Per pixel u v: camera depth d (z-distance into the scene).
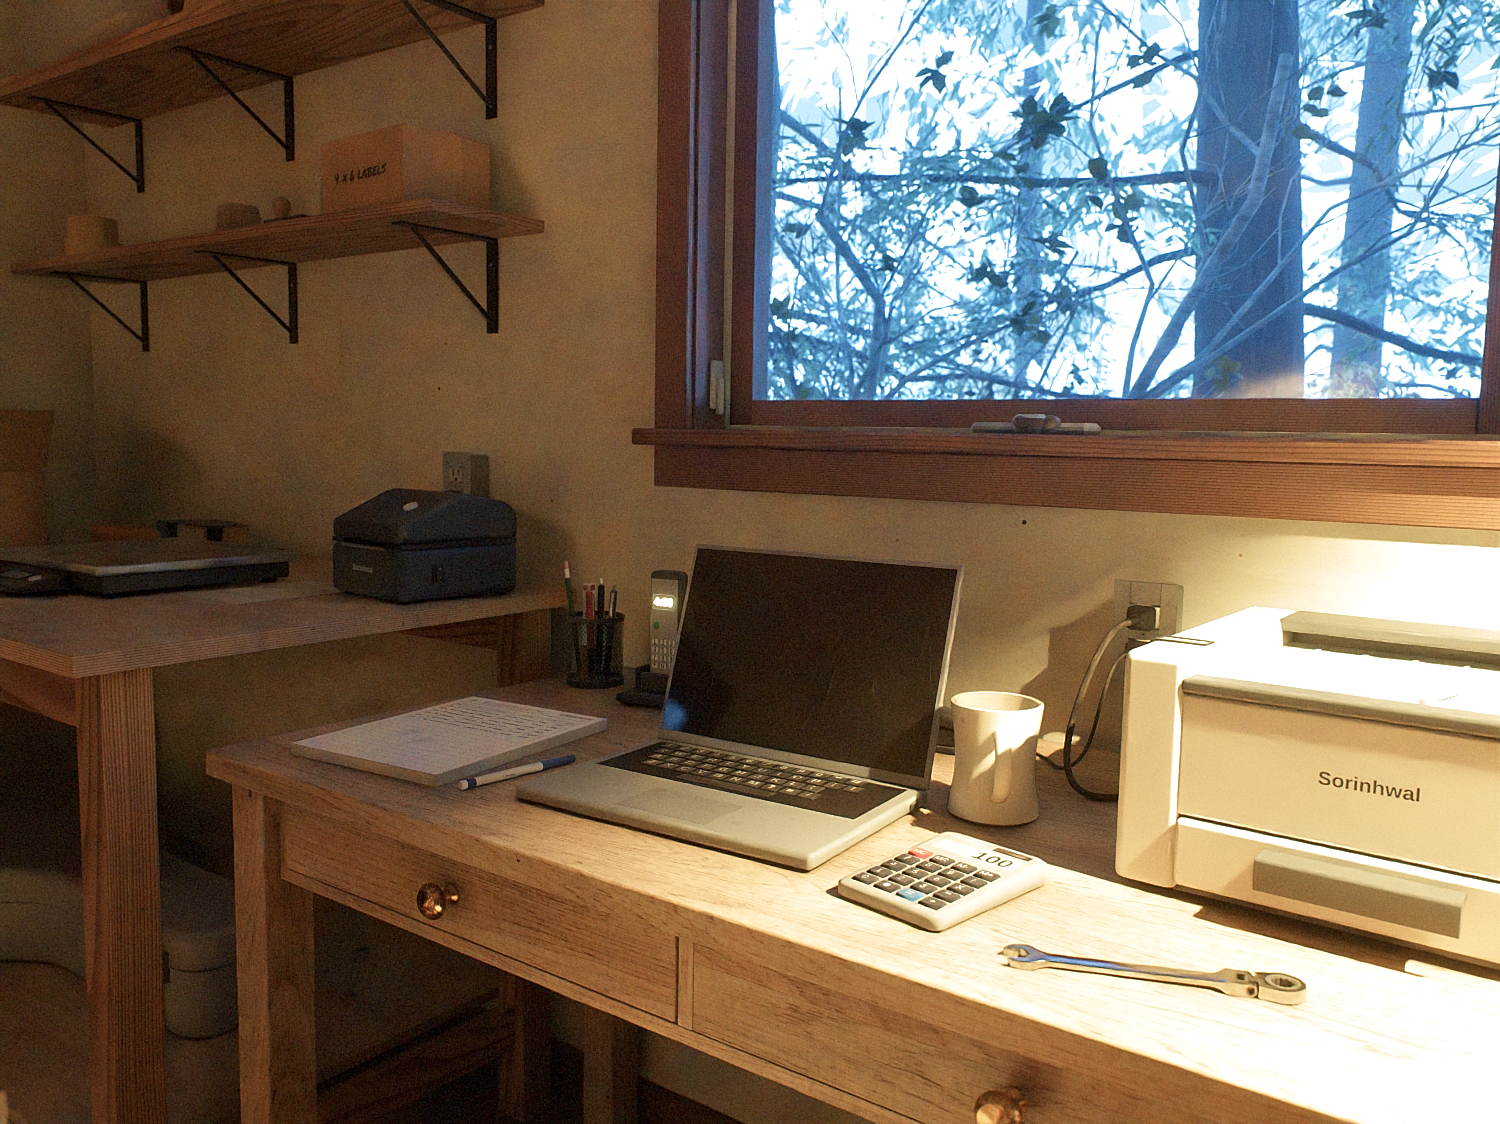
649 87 1.701
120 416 2.677
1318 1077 0.662
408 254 2.043
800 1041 0.881
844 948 0.818
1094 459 1.336
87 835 1.334
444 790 1.159
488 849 1.018
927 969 0.788
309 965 1.324
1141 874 0.935
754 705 1.257
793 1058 0.886
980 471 1.420
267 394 2.325
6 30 2.544
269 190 2.273
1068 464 1.355
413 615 1.588
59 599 1.627
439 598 1.669
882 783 1.155
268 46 2.024
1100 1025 0.717
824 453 1.549
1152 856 0.928
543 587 1.844
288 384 2.281
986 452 1.385
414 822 1.076
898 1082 0.833
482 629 1.889
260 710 2.419
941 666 1.157
